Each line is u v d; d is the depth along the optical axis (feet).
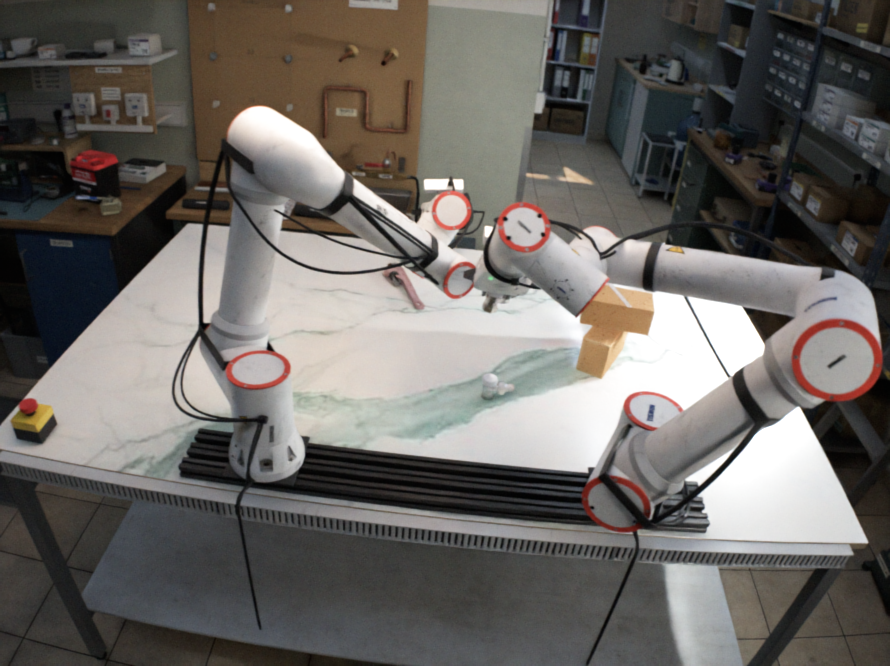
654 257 3.261
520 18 7.952
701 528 4.000
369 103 8.574
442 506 4.054
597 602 5.960
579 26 19.987
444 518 4.036
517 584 6.104
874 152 7.170
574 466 4.497
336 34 8.109
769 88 12.513
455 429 4.747
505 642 5.551
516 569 6.257
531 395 5.153
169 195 9.141
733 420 2.871
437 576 6.129
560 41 20.256
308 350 5.446
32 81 8.670
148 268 6.444
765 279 3.009
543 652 5.478
